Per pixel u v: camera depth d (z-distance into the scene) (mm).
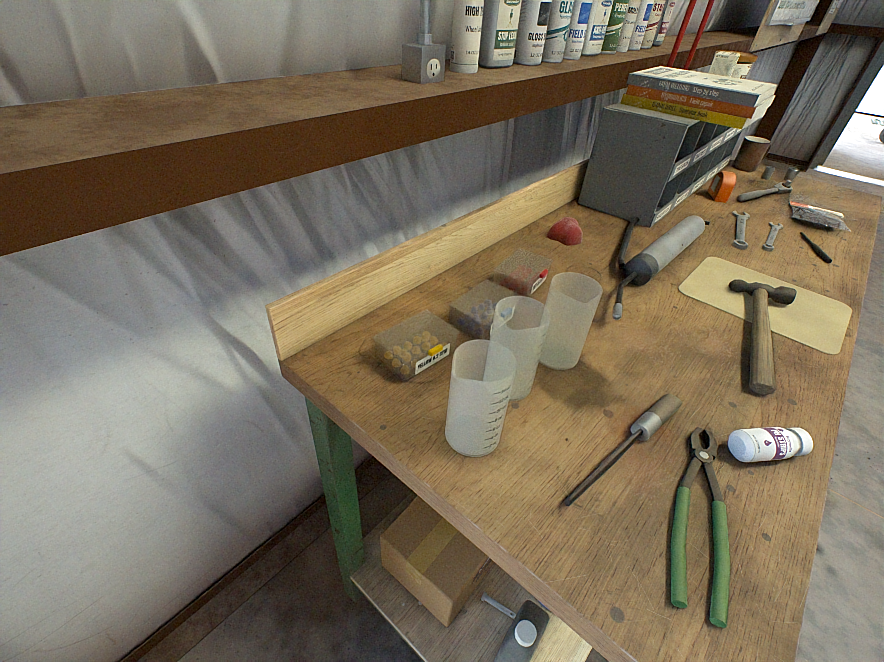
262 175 527
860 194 1395
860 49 4041
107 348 676
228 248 758
